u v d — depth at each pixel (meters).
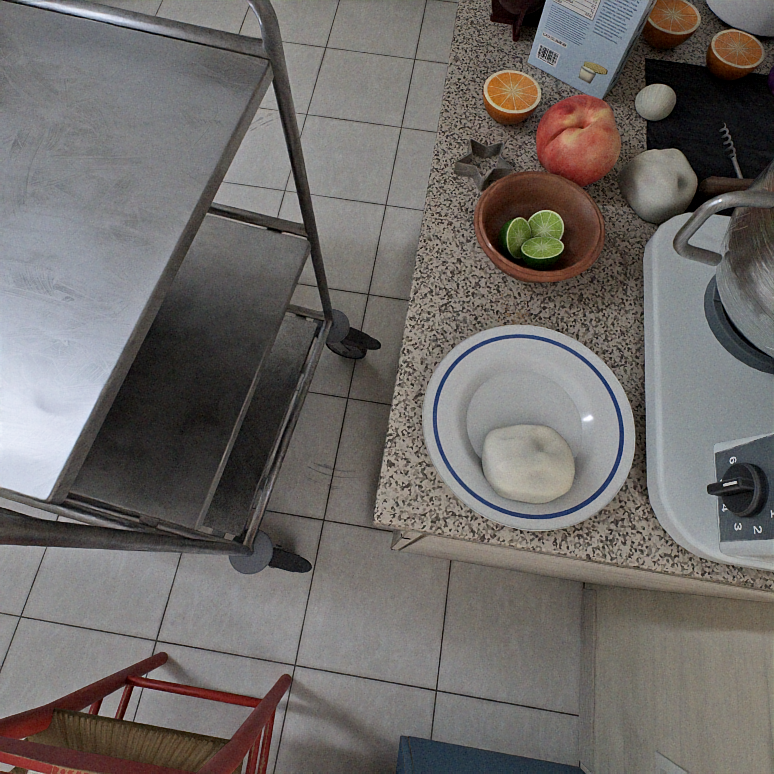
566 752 1.150
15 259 0.497
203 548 0.797
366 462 1.368
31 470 0.427
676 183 0.530
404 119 1.788
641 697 0.939
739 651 0.711
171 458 0.789
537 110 0.613
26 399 0.448
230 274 0.903
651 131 0.604
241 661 1.200
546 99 0.619
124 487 0.772
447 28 1.951
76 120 0.559
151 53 0.596
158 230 0.511
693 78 0.635
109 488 0.771
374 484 1.348
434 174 0.576
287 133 0.718
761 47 0.611
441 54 1.902
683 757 0.795
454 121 0.604
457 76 0.630
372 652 1.211
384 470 0.460
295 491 1.338
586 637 1.197
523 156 0.588
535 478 0.415
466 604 1.252
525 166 0.583
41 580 1.252
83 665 1.190
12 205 0.518
